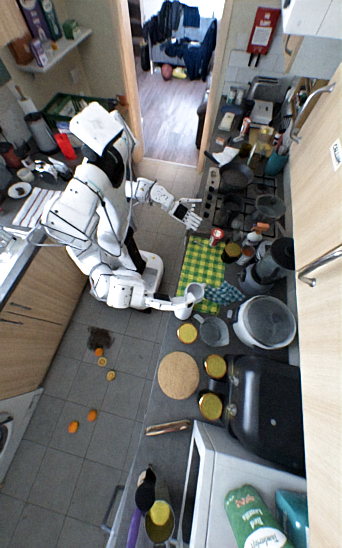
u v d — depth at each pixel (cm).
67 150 134.1
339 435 26.0
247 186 130.1
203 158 247.9
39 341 134.0
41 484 131.7
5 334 105.3
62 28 159.8
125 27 167.9
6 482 131.9
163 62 372.3
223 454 52.3
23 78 138.0
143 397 154.2
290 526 41.0
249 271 90.7
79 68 187.1
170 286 195.5
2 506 126.9
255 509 42.3
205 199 125.9
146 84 376.3
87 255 79.5
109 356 166.7
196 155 285.5
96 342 171.3
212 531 46.0
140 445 72.3
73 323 178.2
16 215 118.4
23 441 141.3
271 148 148.2
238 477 50.2
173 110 337.5
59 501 128.3
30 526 123.3
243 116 150.5
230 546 45.1
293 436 50.0
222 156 142.7
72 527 123.4
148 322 179.7
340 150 38.5
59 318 151.3
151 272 173.1
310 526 27.2
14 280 100.1
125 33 168.1
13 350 113.2
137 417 148.6
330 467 26.2
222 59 163.3
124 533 62.7
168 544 55.3
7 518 124.6
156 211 237.8
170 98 354.9
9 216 117.9
